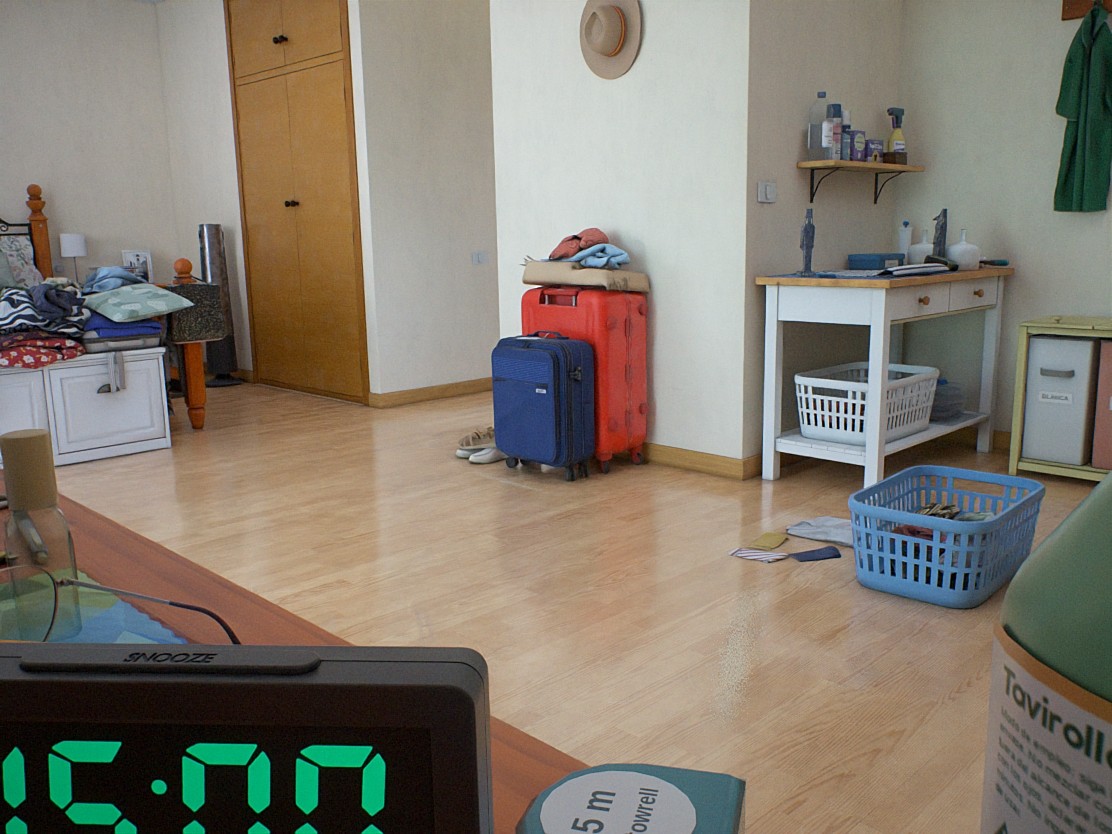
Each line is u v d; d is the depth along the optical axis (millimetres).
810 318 3610
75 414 4320
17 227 6428
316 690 220
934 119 4269
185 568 605
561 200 4326
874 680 2127
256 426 5126
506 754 382
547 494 3688
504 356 3912
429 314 5762
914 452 4261
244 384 6607
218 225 6403
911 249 4166
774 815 1645
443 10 5569
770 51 3635
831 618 2469
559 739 1904
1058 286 4009
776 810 1659
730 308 3765
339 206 5588
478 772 222
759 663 2221
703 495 3634
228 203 6544
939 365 4418
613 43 3905
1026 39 3957
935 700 2033
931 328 4419
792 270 3925
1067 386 3671
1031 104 3979
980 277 3863
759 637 2362
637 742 1888
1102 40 3709
